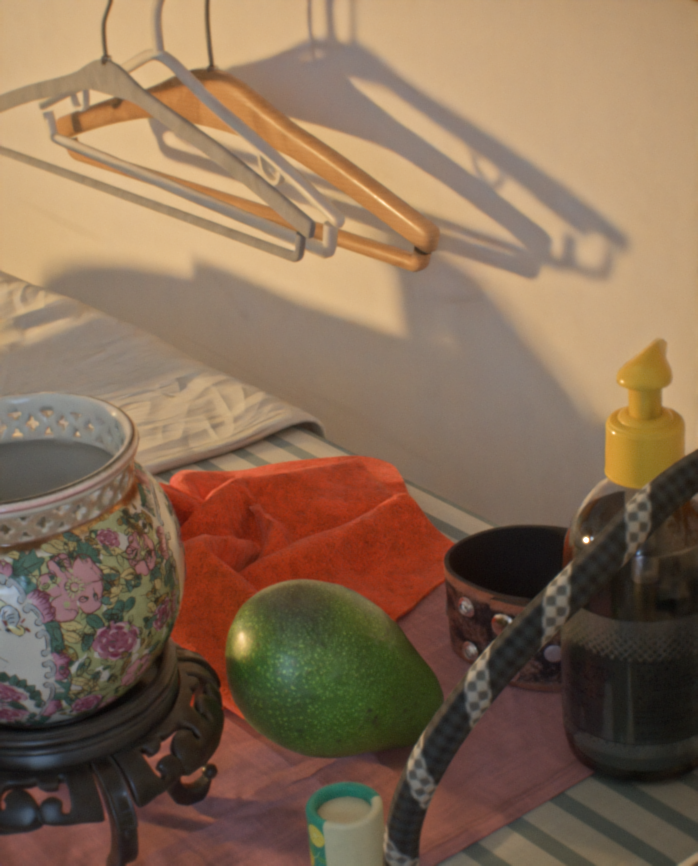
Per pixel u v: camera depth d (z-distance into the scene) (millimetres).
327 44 1163
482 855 637
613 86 964
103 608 564
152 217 1428
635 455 621
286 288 1301
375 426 1266
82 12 1414
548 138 1021
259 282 1328
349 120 1171
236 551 789
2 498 648
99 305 1556
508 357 1118
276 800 673
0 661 559
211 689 635
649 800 657
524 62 1016
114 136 1436
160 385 1040
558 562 773
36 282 1647
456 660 755
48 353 1094
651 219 975
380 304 1212
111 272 1517
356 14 1127
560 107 1004
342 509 860
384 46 1115
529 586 783
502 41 1025
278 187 1266
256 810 668
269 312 1331
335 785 572
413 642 770
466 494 1203
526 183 1050
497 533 769
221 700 637
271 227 1082
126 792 584
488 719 713
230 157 1037
